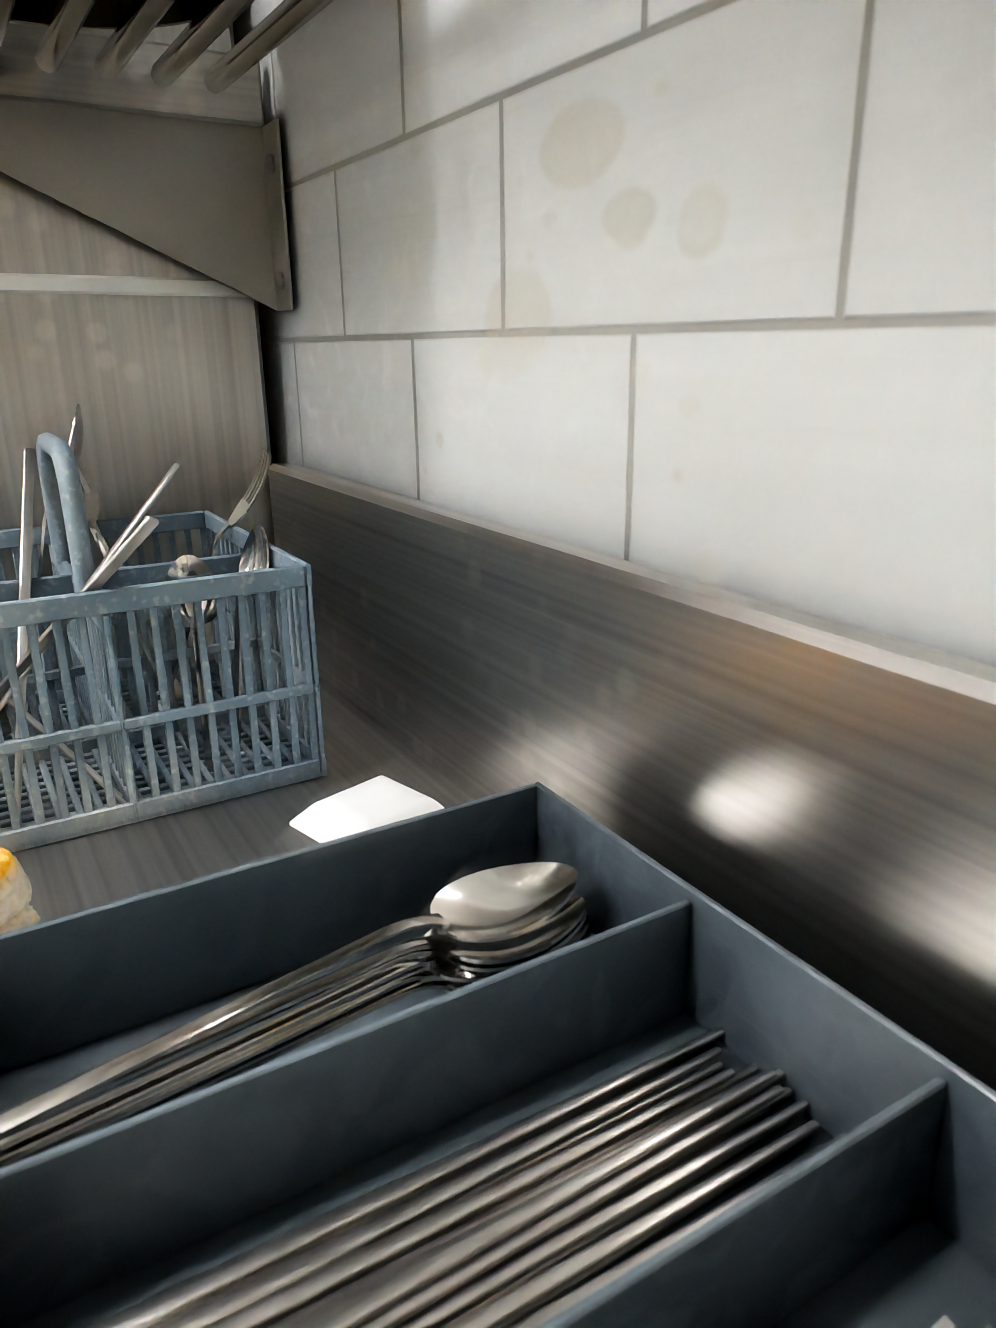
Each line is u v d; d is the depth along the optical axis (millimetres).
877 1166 237
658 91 336
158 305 667
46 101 583
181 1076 292
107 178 613
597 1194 258
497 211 437
